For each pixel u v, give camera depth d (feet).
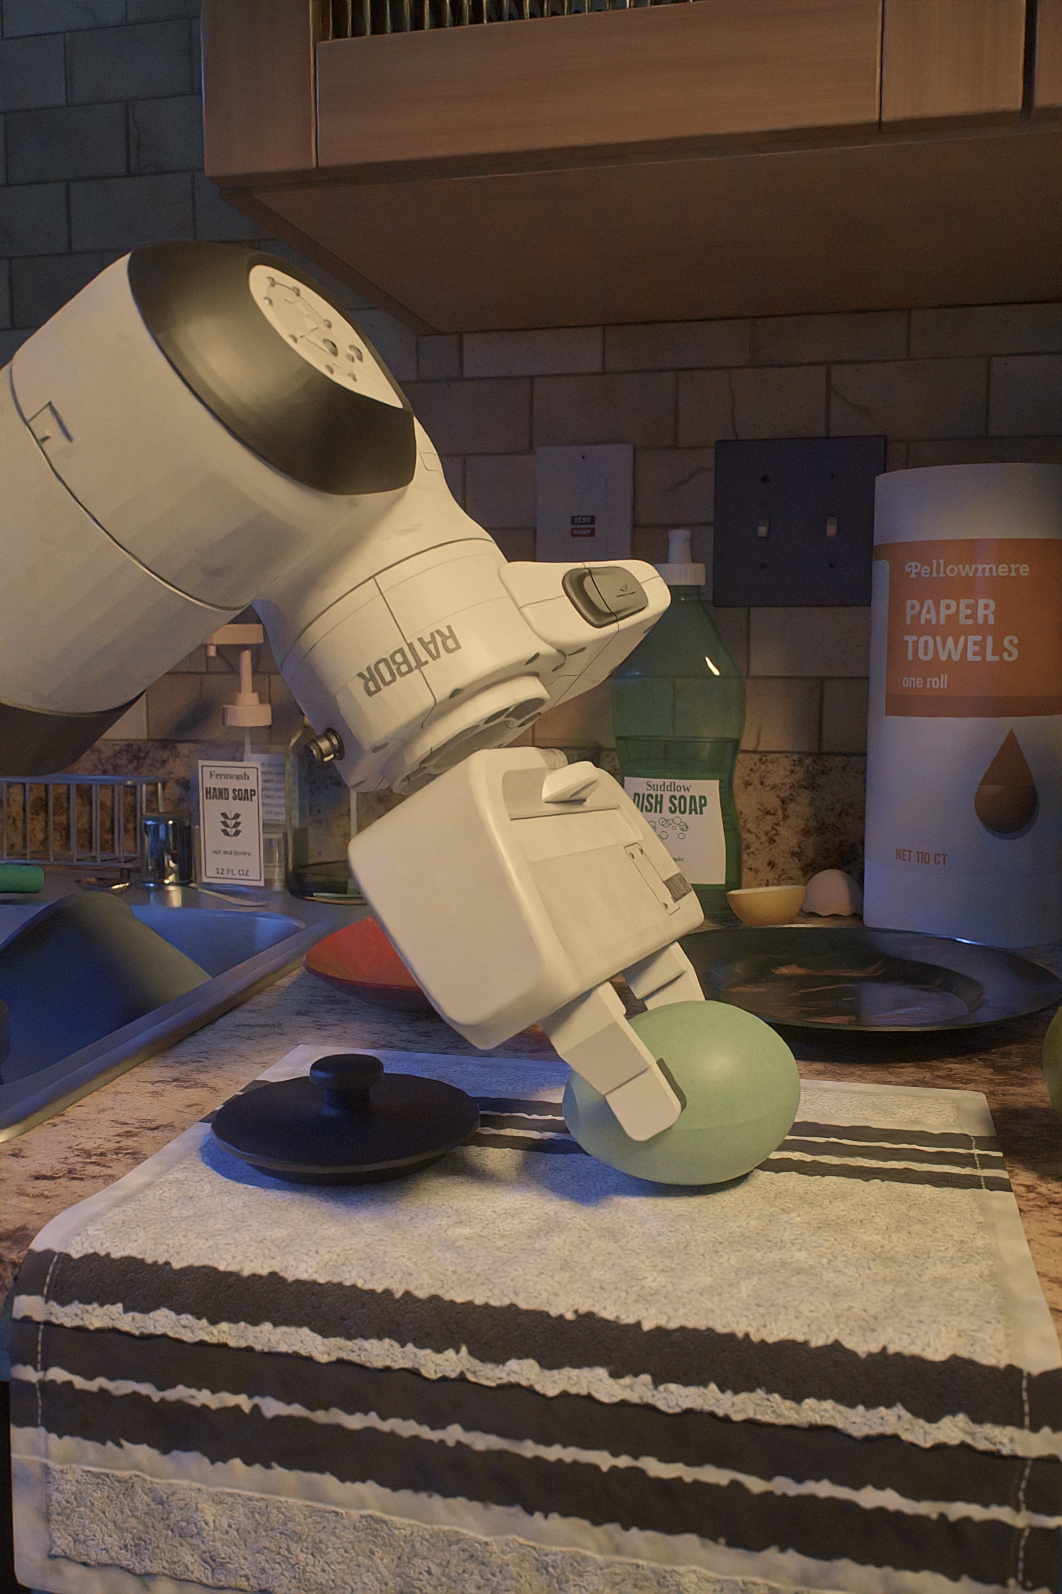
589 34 2.014
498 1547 1.203
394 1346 1.223
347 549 1.432
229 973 2.419
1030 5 2.872
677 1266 1.279
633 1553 1.173
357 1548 1.239
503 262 2.632
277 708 3.458
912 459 3.045
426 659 1.421
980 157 2.054
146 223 3.393
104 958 2.441
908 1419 1.120
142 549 1.226
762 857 3.179
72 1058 1.935
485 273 2.712
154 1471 1.281
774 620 3.153
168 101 3.344
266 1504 1.258
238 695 3.144
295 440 1.208
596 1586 1.184
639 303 2.960
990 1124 1.659
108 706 1.382
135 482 1.192
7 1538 1.526
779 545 3.106
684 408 3.145
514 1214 1.403
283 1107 1.596
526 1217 1.396
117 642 1.292
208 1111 1.746
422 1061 1.906
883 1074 1.890
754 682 3.178
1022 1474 1.098
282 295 1.276
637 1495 1.168
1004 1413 1.106
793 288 2.832
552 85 2.034
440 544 1.467
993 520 2.562
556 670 1.580
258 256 1.265
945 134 1.984
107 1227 1.353
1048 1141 1.640
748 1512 1.147
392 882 1.243
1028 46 2.881
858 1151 1.573
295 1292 1.260
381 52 2.087
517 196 2.235
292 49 2.116
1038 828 2.639
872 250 2.552
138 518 1.208
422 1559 1.223
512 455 3.249
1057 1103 1.511
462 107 2.068
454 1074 1.849
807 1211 1.410
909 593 2.658
